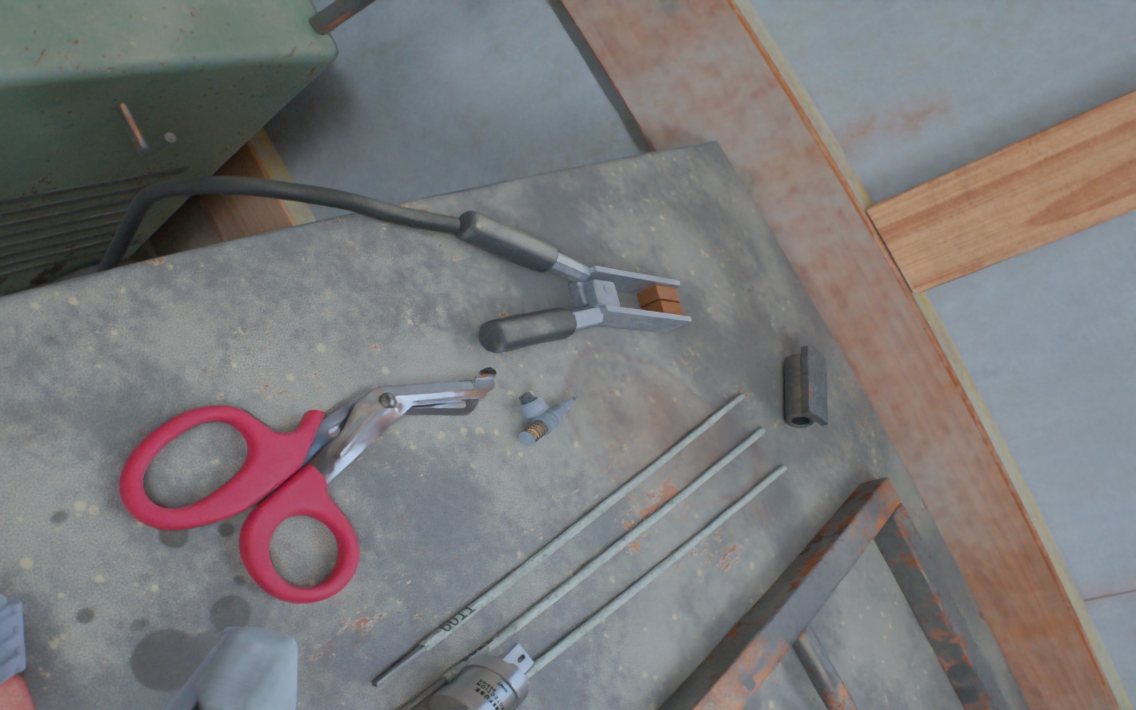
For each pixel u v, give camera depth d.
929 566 0.687
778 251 0.763
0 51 0.589
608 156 0.908
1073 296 0.722
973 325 0.776
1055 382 0.753
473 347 0.478
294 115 1.117
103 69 0.650
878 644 0.642
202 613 0.327
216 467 0.354
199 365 0.366
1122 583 0.777
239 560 0.346
